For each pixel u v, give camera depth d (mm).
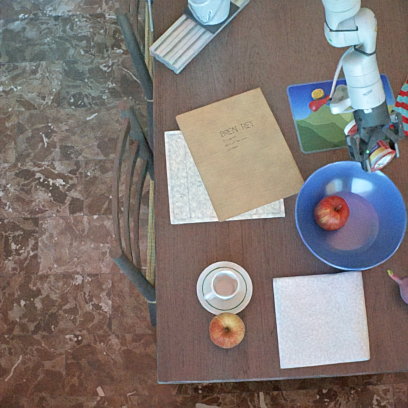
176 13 1803
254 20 1800
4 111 2535
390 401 2242
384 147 1543
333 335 1554
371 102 1443
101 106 2544
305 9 1814
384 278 1600
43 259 2370
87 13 2666
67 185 2451
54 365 2263
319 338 1553
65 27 2646
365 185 1635
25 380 2246
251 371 1533
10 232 2397
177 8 1808
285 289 1584
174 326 1561
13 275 2352
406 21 1811
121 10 1654
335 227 1573
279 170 1666
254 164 1670
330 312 1569
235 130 1695
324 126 1709
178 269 1600
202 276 1581
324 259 1544
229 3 1721
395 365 1539
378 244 1601
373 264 1537
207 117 1707
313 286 1587
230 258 1609
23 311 2315
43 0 2684
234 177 1659
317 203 1604
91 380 2251
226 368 1534
